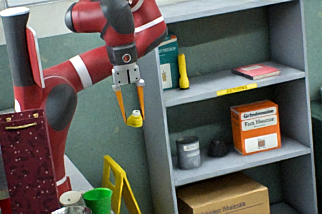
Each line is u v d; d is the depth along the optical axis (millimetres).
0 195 2377
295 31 3780
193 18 3521
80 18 2231
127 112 3882
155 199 3971
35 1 3608
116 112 3863
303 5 4076
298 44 3778
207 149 4035
